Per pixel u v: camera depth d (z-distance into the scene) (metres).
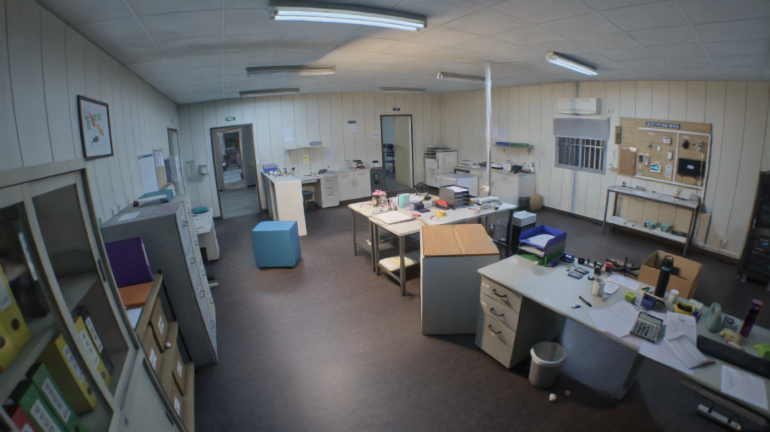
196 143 6.031
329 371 2.256
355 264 4.220
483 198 4.090
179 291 2.013
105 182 1.846
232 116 6.299
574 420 1.577
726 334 1.071
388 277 3.820
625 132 4.491
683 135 3.584
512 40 2.845
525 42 2.872
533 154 6.470
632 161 4.462
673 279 2.512
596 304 1.652
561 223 5.456
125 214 1.971
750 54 1.723
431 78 5.721
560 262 2.269
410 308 3.129
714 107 3.073
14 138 0.813
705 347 1.052
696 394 1.454
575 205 5.737
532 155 6.499
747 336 1.029
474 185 7.437
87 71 1.515
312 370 2.262
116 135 2.133
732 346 1.018
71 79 1.301
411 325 2.842
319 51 3.240
